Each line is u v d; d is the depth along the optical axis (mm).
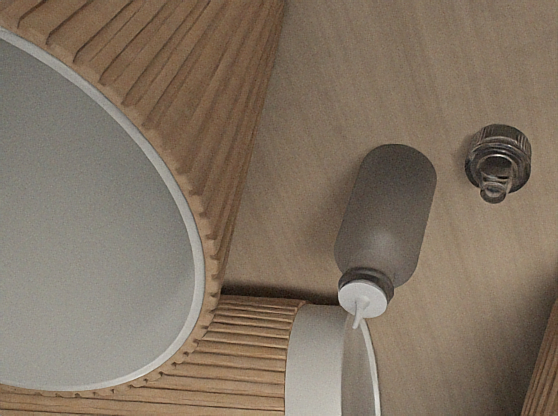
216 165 188
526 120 285
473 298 334
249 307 324
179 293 220
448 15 269
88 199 264
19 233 254
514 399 361
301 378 300
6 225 254
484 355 350
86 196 264
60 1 173
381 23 276
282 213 330
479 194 306
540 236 310
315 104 298
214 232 187
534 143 289
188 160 179
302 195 323
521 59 273
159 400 301
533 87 277
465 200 308
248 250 344
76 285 245
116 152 275
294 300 332
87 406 301
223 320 317
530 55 271
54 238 255
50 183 265
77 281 246
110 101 168
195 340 205
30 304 242
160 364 211
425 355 357
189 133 180
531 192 300
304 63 290
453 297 336
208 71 197
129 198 263
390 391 375
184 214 181
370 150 304
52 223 258
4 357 232
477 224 313
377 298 265
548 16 263
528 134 288
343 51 284
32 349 233
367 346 356
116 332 229
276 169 318
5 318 239
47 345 234
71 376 225
